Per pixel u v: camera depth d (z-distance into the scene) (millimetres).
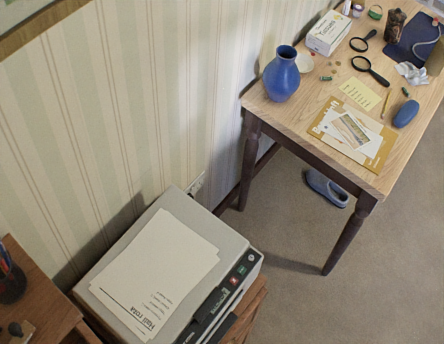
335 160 1440
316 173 2268
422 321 1898
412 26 1891
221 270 1172
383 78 1652
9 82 729
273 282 1987
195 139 1503
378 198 1402
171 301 1113
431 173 2377
